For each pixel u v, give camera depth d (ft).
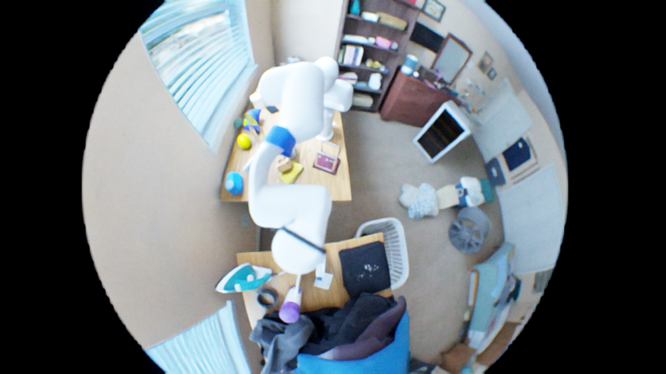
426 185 4.789
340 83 1.451
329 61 0.929
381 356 0.551
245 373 0.909
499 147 5.505
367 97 6.246
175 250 0.987
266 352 1.003
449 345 2.285
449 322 3.044
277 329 1.255
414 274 4.106
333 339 1.154
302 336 1.038
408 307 3.588
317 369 0.591
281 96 0.810
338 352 0.695
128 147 0.369
